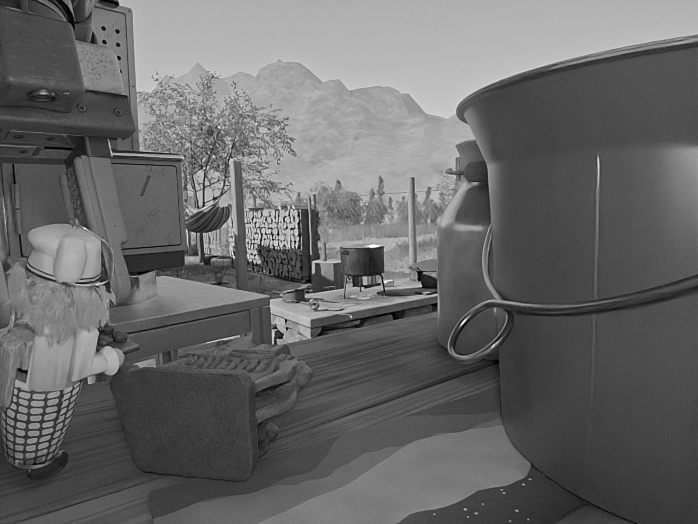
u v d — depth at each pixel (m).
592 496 0.241
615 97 0.189
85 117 0.212
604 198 0.208
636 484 0.221
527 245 0.256
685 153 0.181
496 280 0.313
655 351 0.204
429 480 0.274
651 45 0.166
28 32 0.179
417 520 0.238
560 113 0.212
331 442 0.325
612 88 0.188
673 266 0.192
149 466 0.287
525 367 0.275
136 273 0.725
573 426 0.244
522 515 0.238
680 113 0.176
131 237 0.692
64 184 0.229
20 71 0.174
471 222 0.493
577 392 0.238
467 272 0.500
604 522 0.233
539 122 0.225
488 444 0.314
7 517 0.246
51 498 0.264
